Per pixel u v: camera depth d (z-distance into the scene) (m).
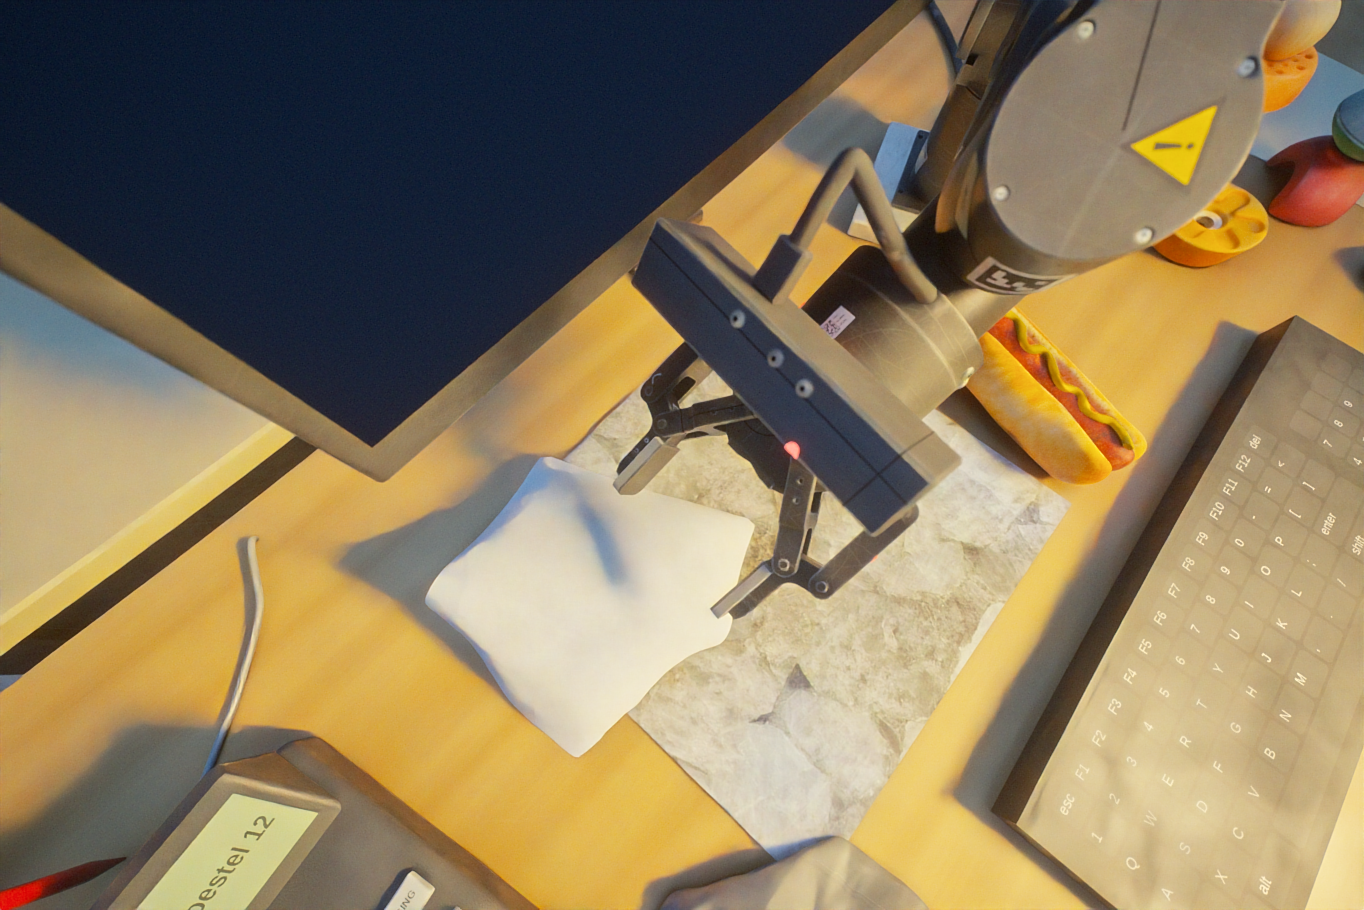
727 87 0.227
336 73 0.120
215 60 0.105
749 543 0.349
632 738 0.311
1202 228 0.421
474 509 0.359
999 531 0.353
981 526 0.354
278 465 0.470
